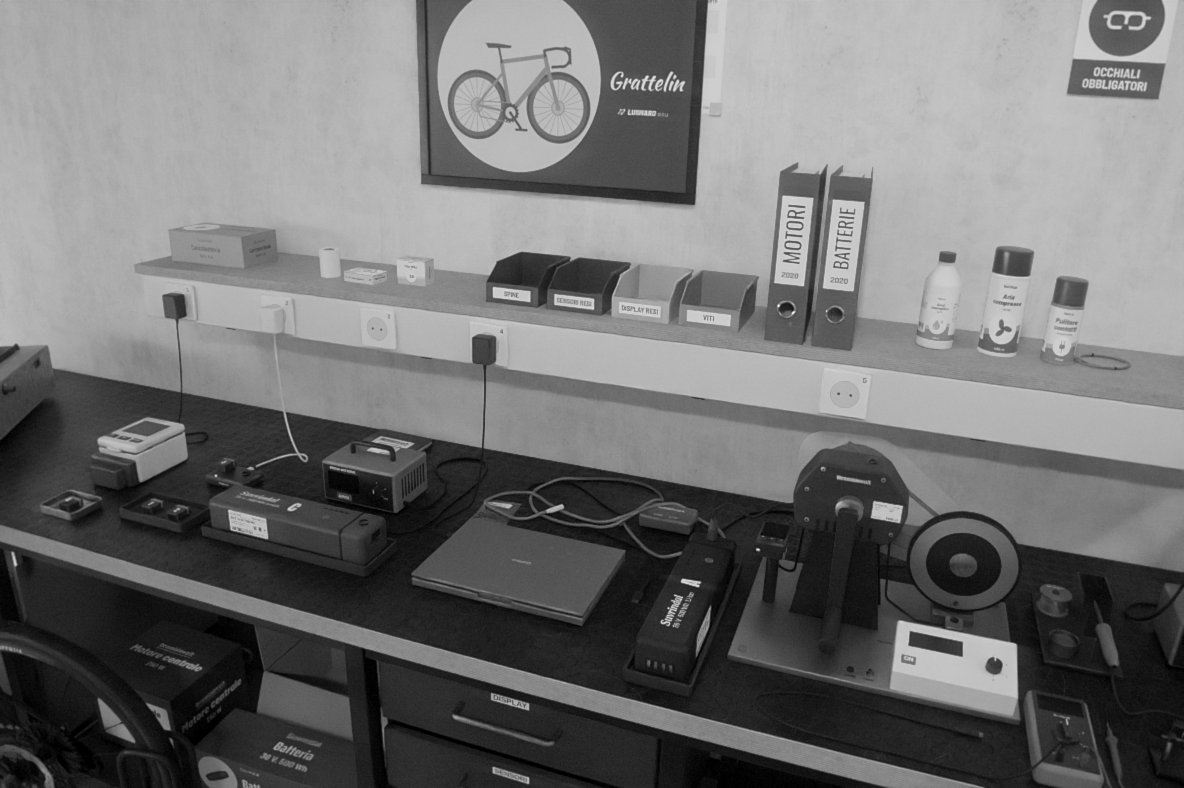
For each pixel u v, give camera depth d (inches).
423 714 60.35
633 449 80.01
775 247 59.90
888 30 62.31
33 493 72.23
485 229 78.19
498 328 68.24
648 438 79.14
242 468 76.24
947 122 62.88
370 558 63.23
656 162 70.80
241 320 77.33
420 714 60.45
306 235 84.95
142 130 87.90
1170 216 59.79
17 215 97.84
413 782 62.95
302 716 81.53
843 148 65.89
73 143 91.63
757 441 75.65
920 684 50.88
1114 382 55.75
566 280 71.27
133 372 99.00
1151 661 55.28
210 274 76.94
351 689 60.63
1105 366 58.32
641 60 68.66
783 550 57.17
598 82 70.36
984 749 47.55
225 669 83.93
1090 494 67.47
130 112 87.73
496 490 76.05
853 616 57.51
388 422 88.58
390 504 70.73
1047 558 67.60
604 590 61.16
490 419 84.27
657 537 69.16
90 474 76.06
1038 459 68.03
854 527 53.83
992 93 61.29
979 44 60.60
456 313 69.57
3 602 73.22
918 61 62.28
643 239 73.50
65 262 97.43
